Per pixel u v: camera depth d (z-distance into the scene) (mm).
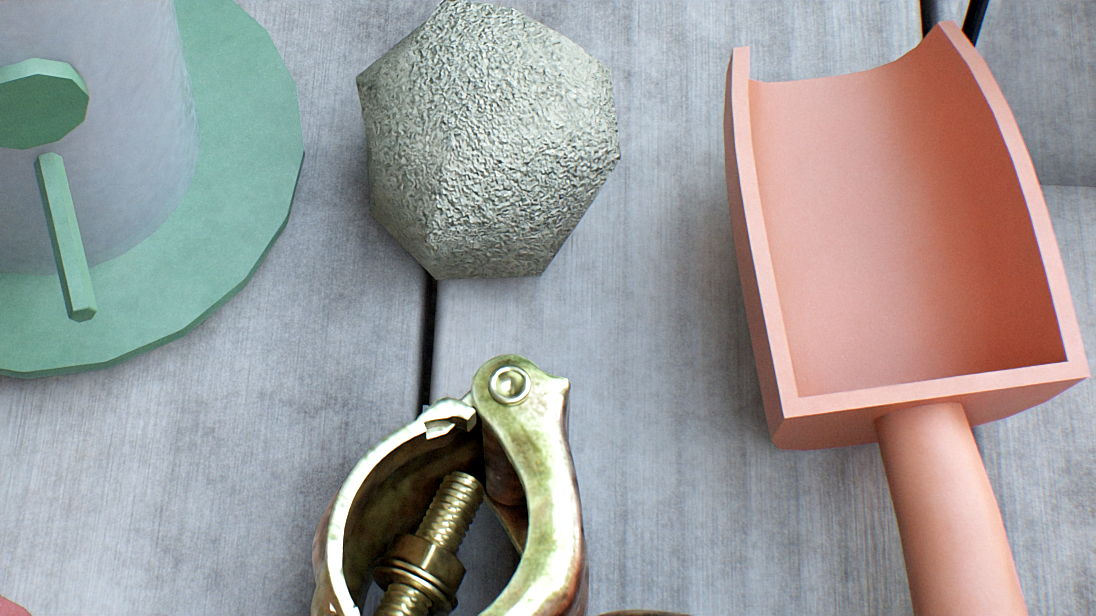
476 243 459
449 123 444
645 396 461
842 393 409
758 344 427
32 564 450
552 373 466
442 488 423
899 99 463
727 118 443
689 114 501
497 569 442
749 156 428
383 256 486
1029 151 473
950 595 398
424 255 464
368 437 461
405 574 408
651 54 511
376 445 409
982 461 448
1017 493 443
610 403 461
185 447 463
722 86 505
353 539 430
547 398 410
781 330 414
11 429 468
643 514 446
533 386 412
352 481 405
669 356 466
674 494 448
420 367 473
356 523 431
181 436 464
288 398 467
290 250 488
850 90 467
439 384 467
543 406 410
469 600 439
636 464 453
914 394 409
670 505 447
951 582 398
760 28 513
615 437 457
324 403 466
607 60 511
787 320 453
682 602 435
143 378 473
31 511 457
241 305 481
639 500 448
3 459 464
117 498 457
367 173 498
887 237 461
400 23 522
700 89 505
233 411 467
